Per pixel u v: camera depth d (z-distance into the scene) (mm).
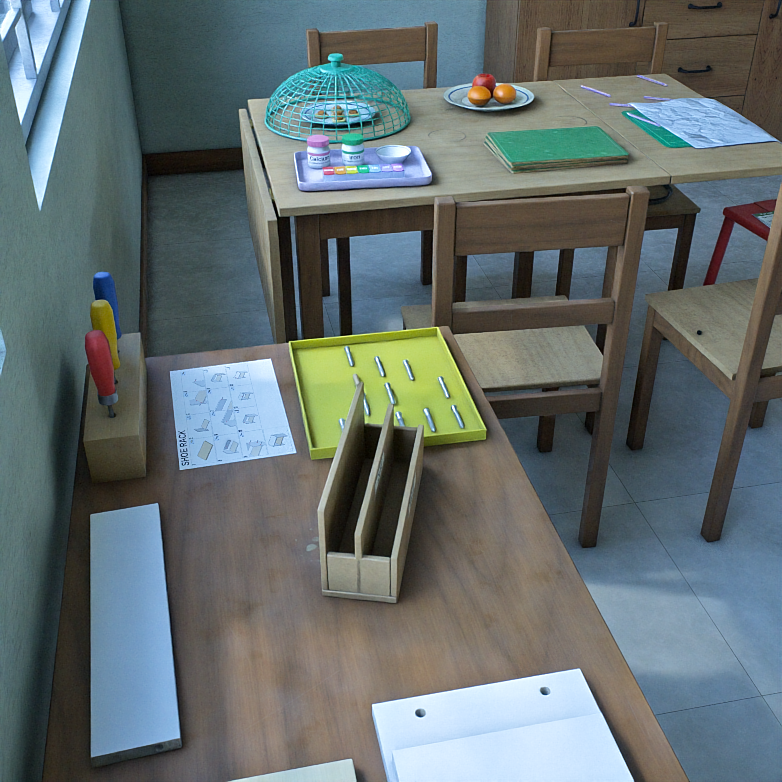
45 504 1187
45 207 1452
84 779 914
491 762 891
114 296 1383
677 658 1981
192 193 4113
